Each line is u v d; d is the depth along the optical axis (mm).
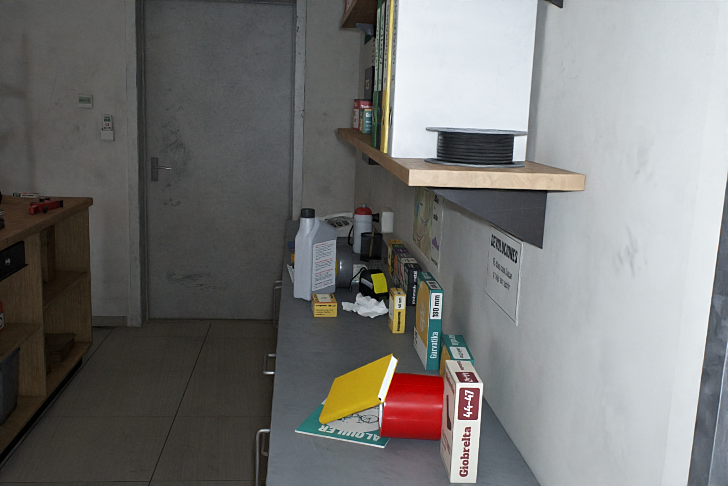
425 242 2151
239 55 4659
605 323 912
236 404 3601
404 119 1155
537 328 1163
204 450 3116
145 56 4609
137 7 4437
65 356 3809
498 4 1143
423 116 1159
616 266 884
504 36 1154
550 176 972
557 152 1091
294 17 4618
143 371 3987
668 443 755
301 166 4661
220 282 4920
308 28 4515
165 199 4785
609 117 913
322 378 1525
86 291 4002
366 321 1942
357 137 1845
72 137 4508
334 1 4500
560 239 1071
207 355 4276
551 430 1092
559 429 1059
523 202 1126
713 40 688
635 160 841
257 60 4675
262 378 3953
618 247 880
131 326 4753
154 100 4663
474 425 1104
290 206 4838
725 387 661
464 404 1097
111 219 4622
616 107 894
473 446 1111
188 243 4852
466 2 1135
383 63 1312
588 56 983
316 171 4683
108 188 4585
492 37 1151
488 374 1445
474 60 1154
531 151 1211
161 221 4809
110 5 4387
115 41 4427
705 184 697
